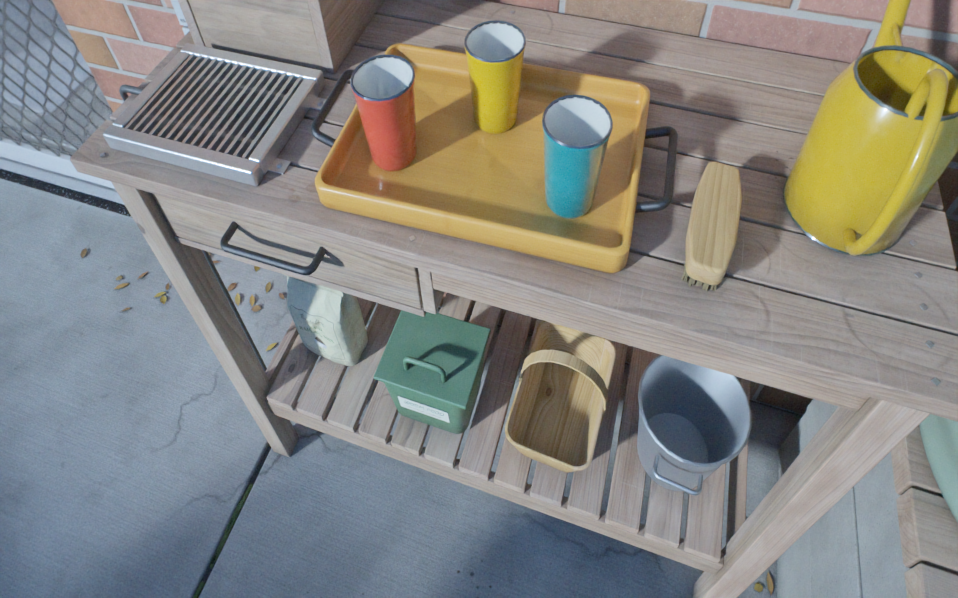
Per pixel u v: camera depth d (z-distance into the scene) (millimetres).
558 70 805
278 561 1312
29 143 1974
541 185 721
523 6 981
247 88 828
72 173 2006
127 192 846
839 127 589
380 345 1320
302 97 810
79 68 1612
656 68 855
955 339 592
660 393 1155
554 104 647
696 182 725
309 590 1277
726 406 1085
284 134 782
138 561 1322
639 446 1126
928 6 787
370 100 660
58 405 1546
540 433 1185
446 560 1301
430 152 761
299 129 808
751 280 644
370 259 781
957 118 546
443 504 1369
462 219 662
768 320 612
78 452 1472
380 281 809
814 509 802
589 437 1136
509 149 759
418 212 674
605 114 638
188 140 774
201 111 805
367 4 929
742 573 1019
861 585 918
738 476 1150
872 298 623
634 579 1265
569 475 1396
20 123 1908
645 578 1266
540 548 1308
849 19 829
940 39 809
